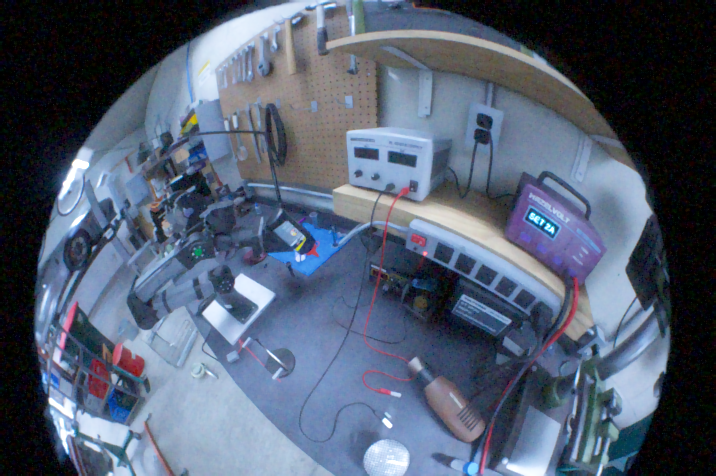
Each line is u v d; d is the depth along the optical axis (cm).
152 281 30.6
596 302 26.9
